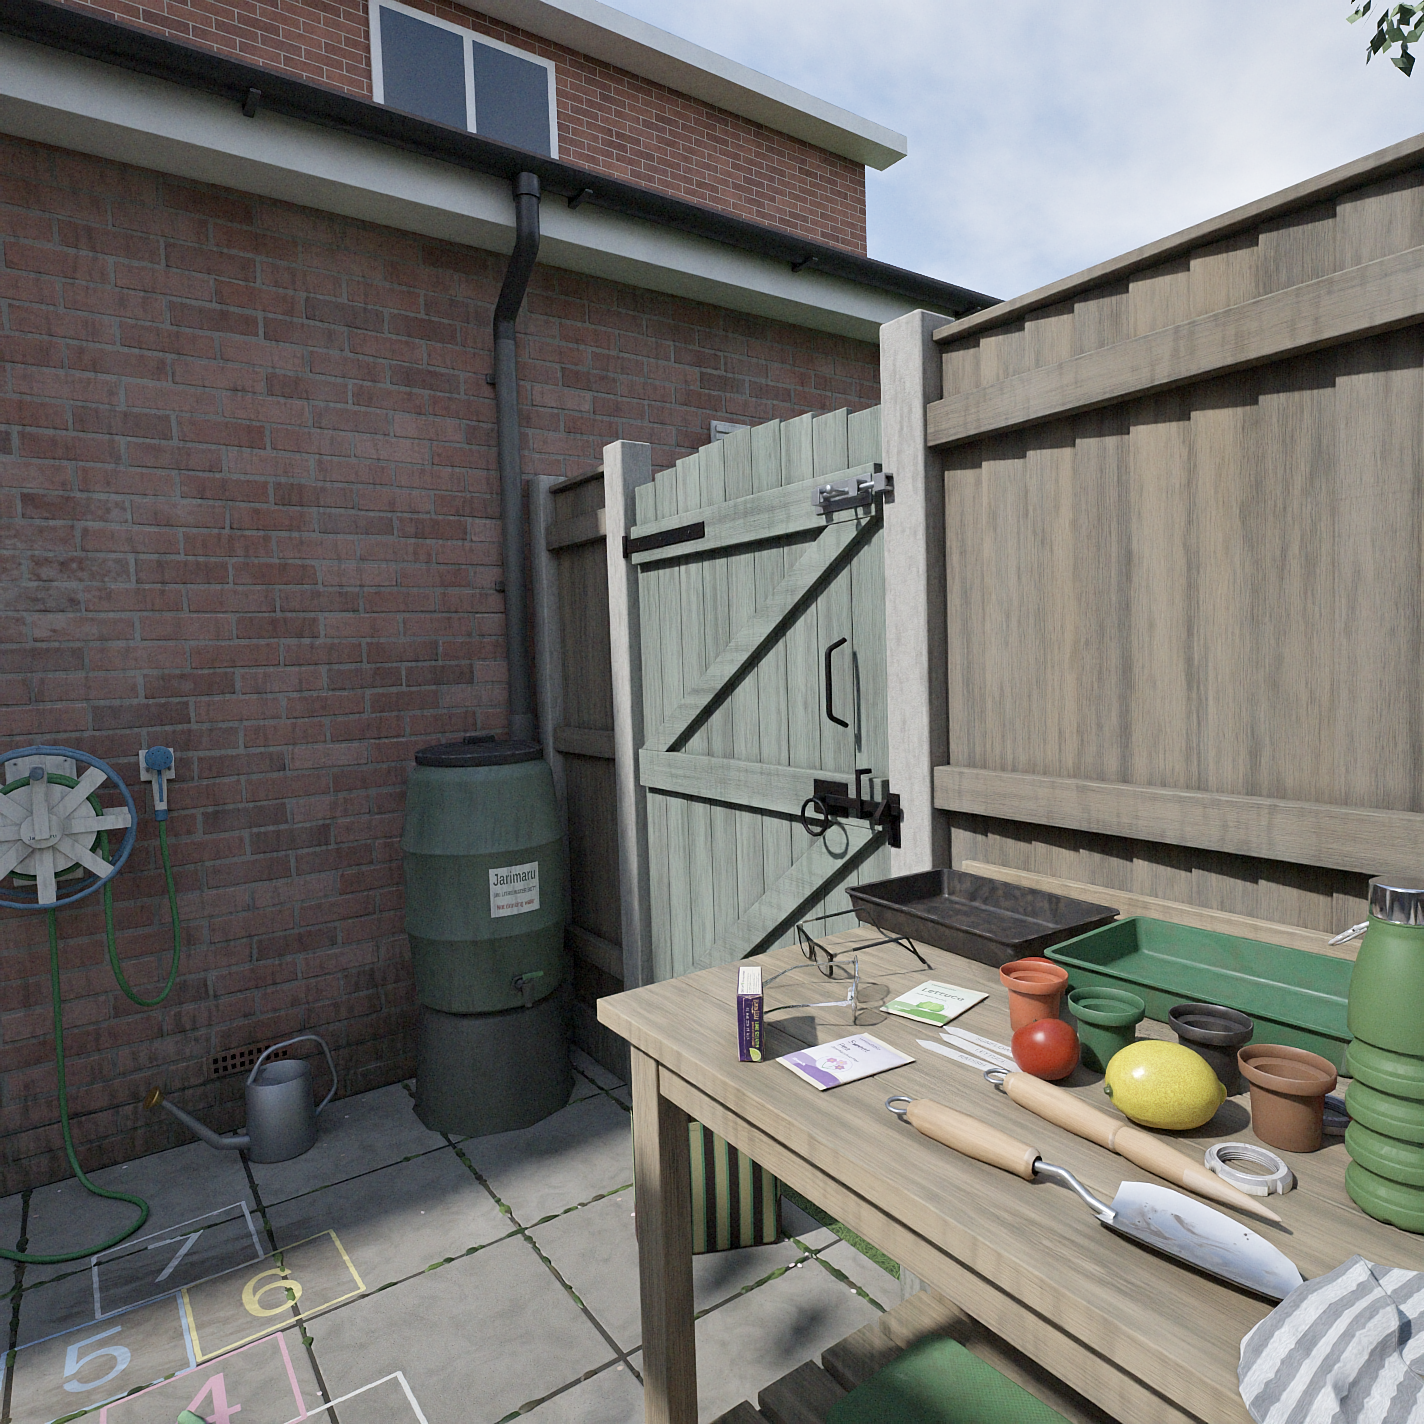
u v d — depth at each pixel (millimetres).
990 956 1195
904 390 1605
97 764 2118
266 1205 2136
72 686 2262
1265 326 1132
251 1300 1817
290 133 2332
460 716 2837
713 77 6451
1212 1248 622
